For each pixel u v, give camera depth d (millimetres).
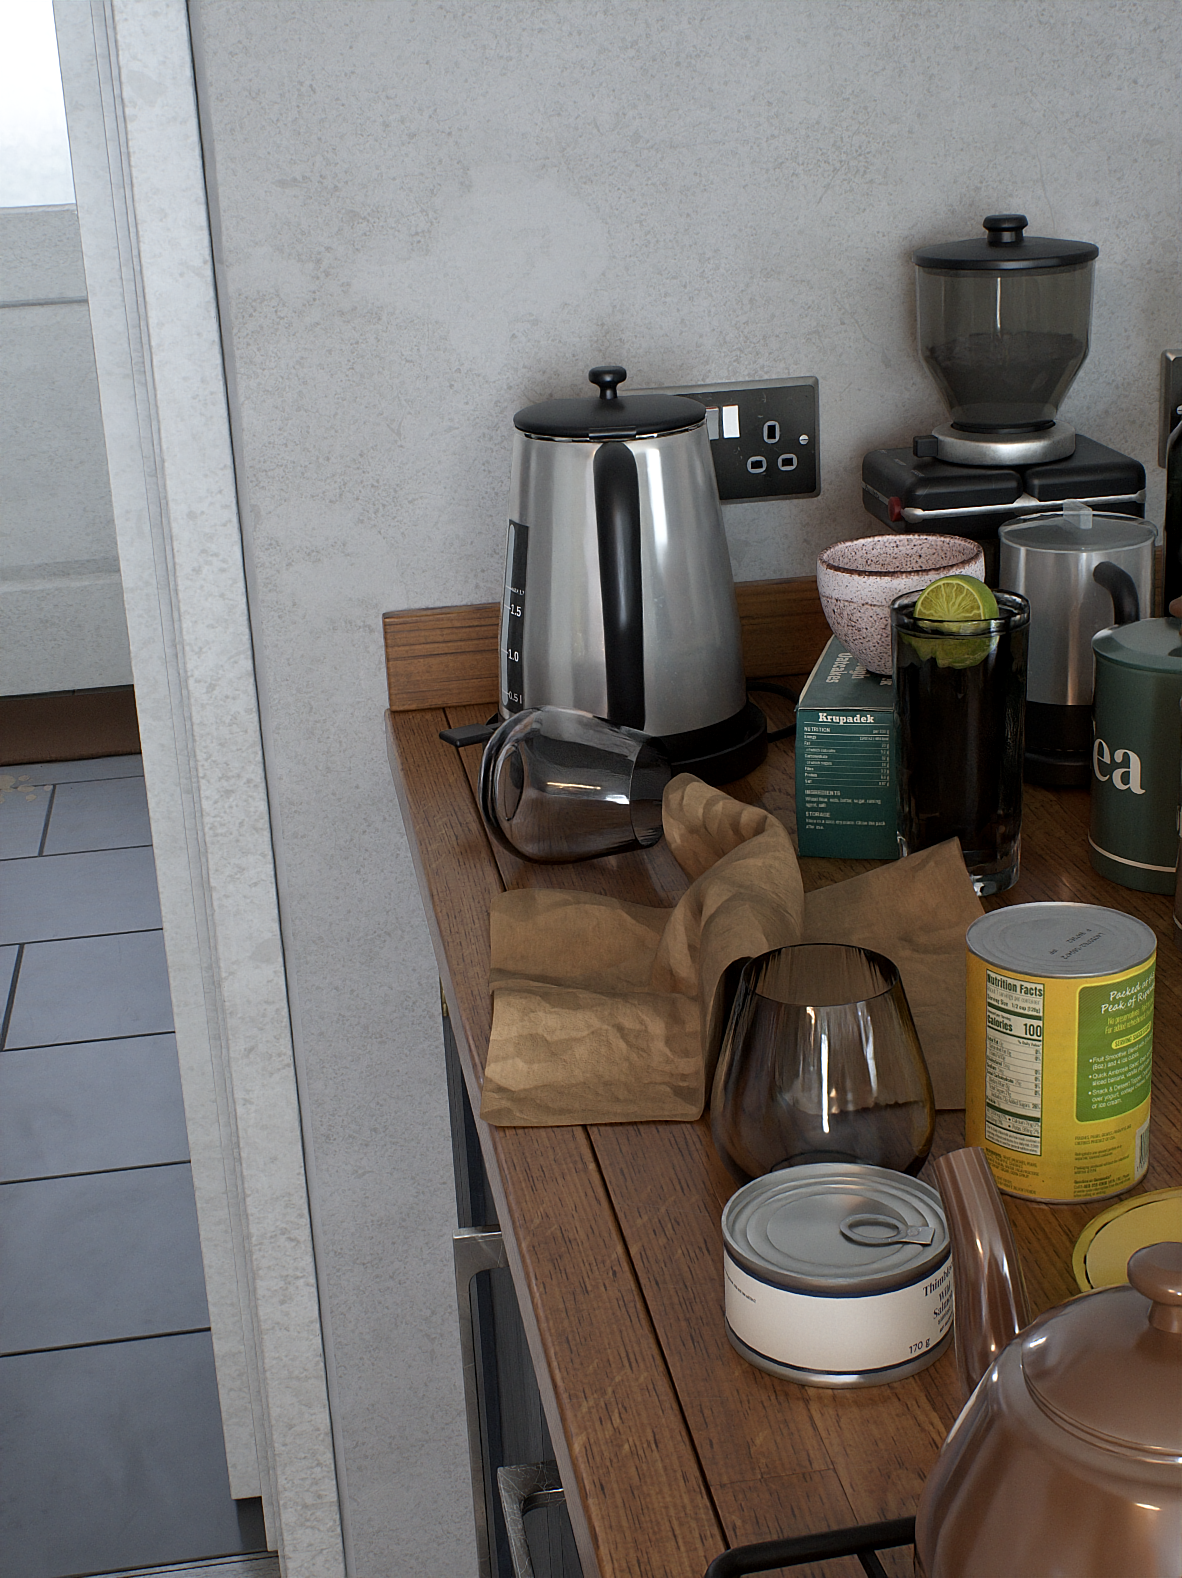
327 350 1541
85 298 4733
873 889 1208
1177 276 1617
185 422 1745
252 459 1557
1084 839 1309
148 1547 2183
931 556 1350
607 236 1546
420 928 1687
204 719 1822
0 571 4891
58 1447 2343
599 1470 770
